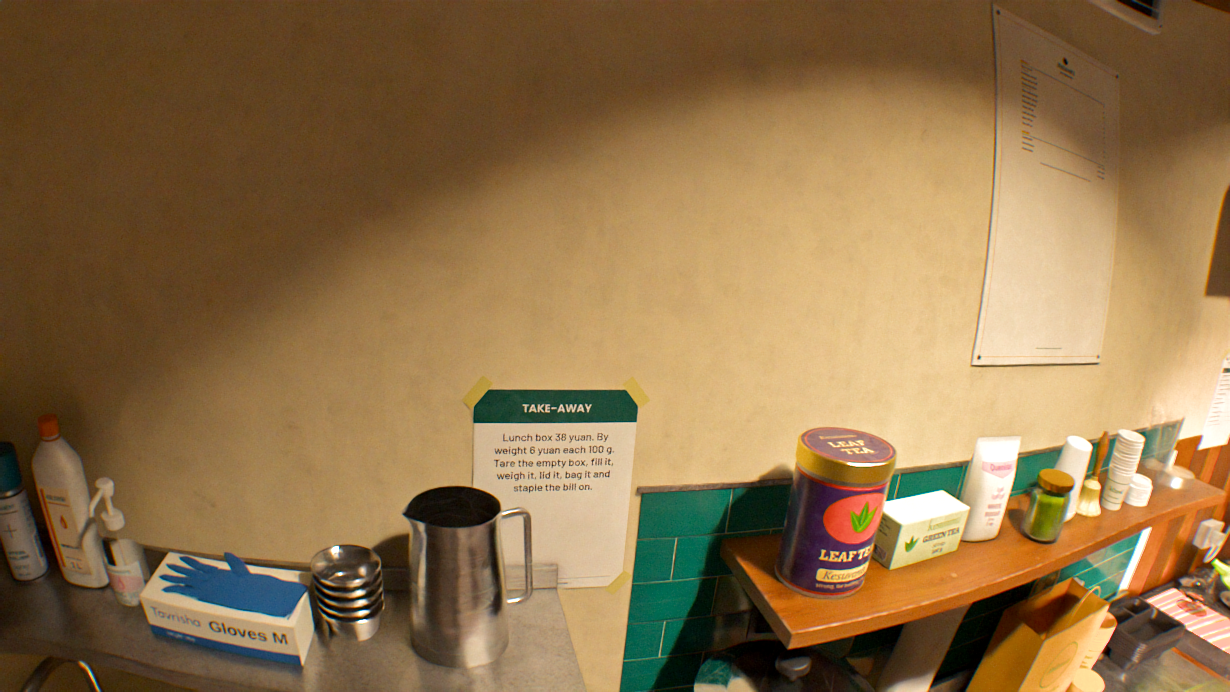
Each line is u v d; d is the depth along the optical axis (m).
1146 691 1.041
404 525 0.856
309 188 0.733
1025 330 0.985
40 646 0.548
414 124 0.740
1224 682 1.080
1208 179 1.053
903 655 1.018
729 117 0.808
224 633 0.654
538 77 0.754
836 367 0.924
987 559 0.864
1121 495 0.953
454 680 0.699
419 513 0.759
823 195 0.857
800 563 0.807
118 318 0.712
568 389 0.852
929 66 0.842
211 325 0.744
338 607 0.717
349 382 0.797
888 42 0.822
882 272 0.903
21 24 0.576
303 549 0.837
